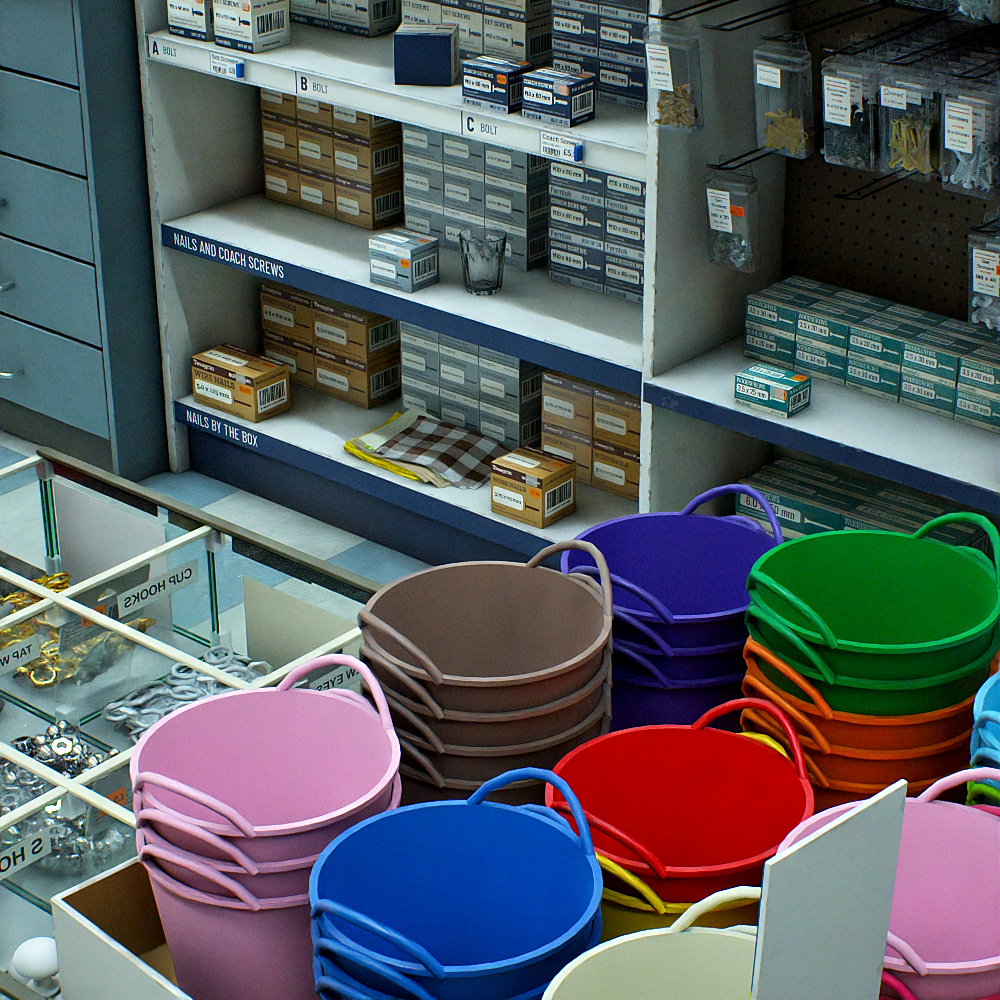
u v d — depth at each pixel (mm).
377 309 3581
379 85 3433
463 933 1094
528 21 3454
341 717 1163
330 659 1158
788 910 771
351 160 3794
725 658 1254
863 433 3068
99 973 1135
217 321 4025
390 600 1226
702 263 3263
